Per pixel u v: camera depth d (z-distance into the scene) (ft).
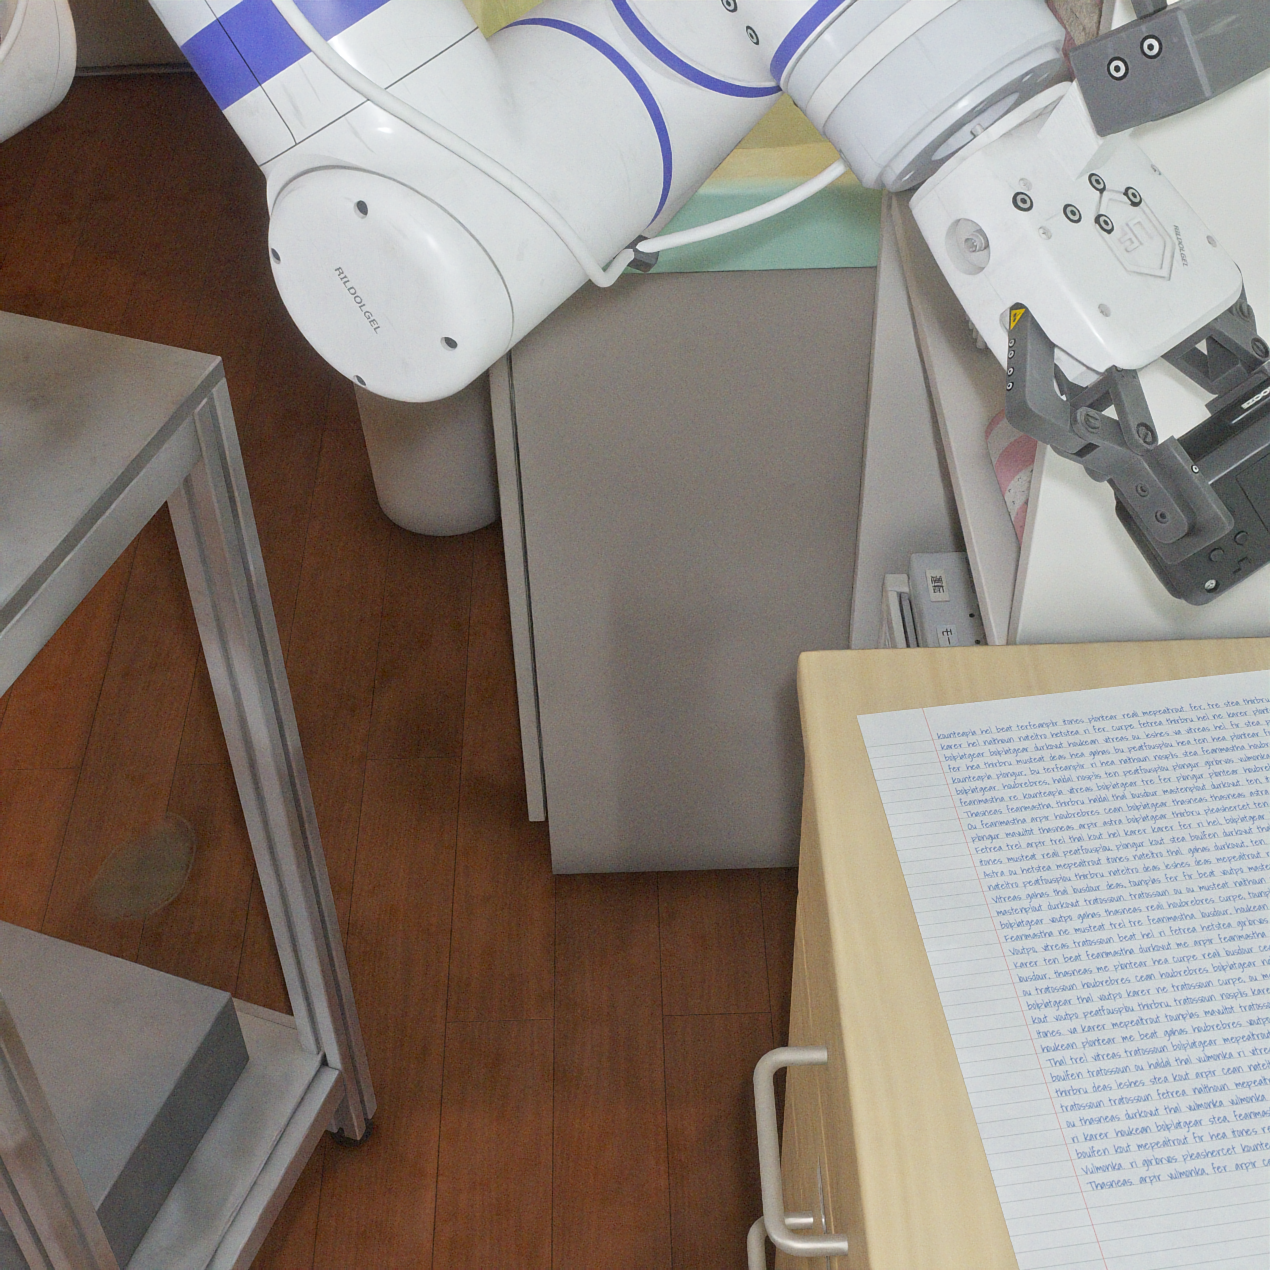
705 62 2.471
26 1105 3.956
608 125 2.417
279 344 9.093
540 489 5.529
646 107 2.470
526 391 5.288
